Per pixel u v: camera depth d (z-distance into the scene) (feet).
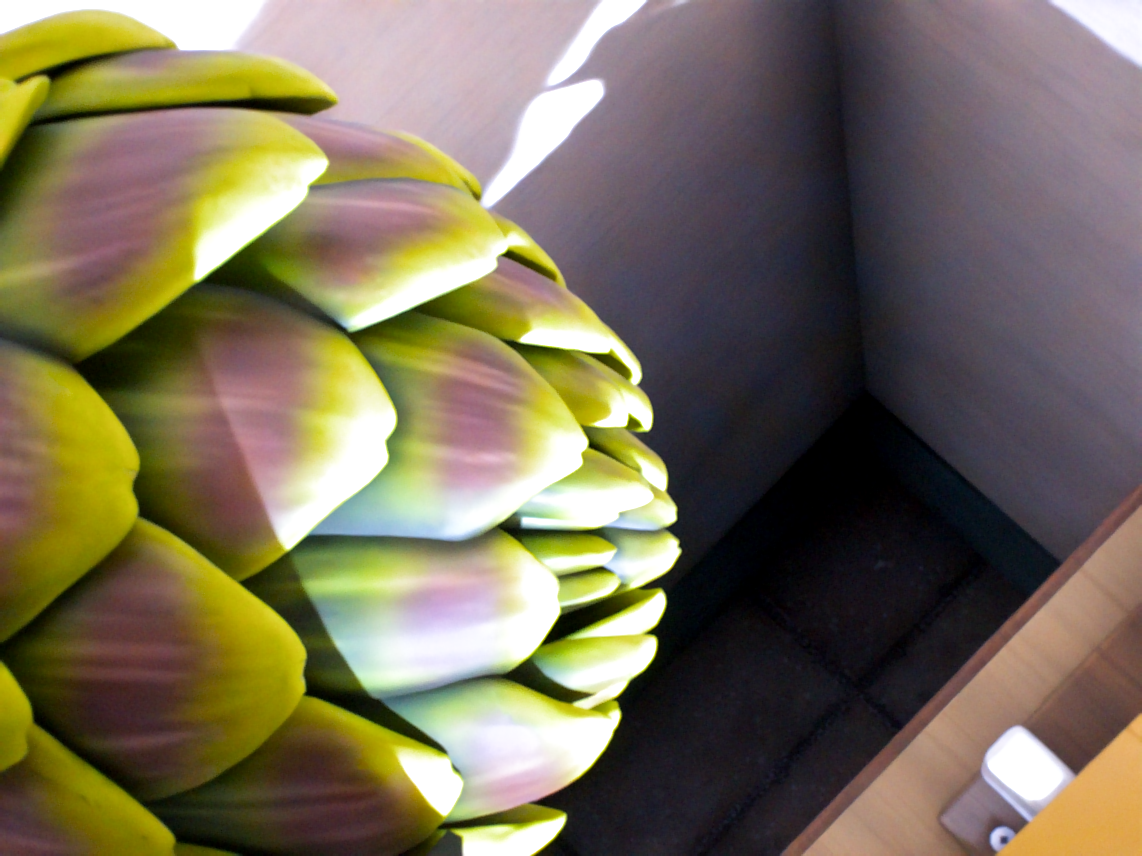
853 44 2.227
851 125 2.466
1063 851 1.329
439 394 0.535
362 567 0.531
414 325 0.552
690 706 4.009
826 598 4.019
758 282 2.692
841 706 3.956
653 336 2.526
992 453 3.256
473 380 0.540
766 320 2.848
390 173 0.573
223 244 0.509
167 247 0.503
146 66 0.594
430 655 0.537
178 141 0.523
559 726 0.555
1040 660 1.502
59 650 0.504
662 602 0.606
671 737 4.000
